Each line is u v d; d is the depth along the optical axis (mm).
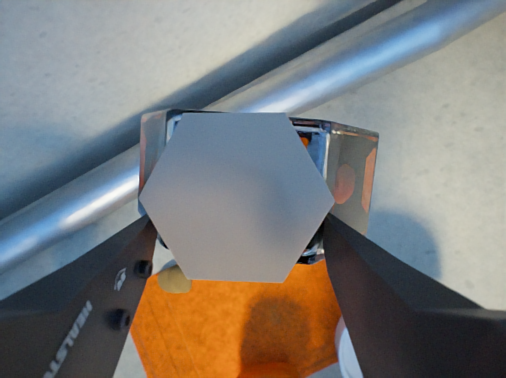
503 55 509
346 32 529
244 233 97
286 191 95
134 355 464
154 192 98
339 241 107
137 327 468
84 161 545
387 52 388
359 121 503
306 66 409
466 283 458
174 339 463
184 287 456
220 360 455
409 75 511
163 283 470
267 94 413
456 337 60
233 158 95
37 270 490
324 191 94
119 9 315
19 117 376
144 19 342
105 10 308
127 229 107
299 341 454
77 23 306
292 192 95
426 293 77
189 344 461
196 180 97
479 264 461
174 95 506
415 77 510
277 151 94
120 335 98
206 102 581
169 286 467
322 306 460
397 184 485
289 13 465
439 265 463
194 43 419
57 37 308
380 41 388
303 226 96
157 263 483
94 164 573
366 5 558
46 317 65
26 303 72
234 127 94
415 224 474
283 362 451
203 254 99
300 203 95
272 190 95
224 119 94
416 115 500
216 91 563
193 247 99
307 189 94
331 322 456
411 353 73
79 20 304
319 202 94
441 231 471
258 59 538
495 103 497
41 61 323
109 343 91
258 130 93
